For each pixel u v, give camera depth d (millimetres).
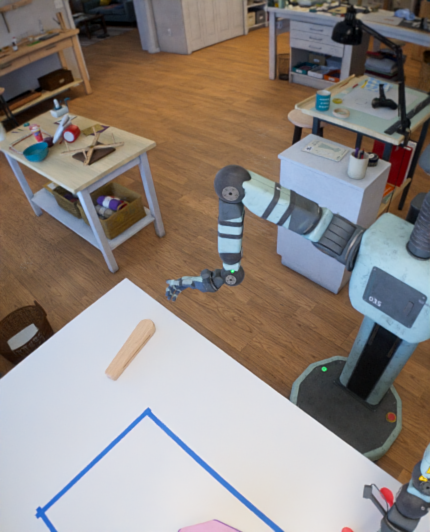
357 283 910
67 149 2174
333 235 888
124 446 993
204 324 2211
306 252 2203
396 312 864
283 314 2210
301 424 994
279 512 866
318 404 1610
